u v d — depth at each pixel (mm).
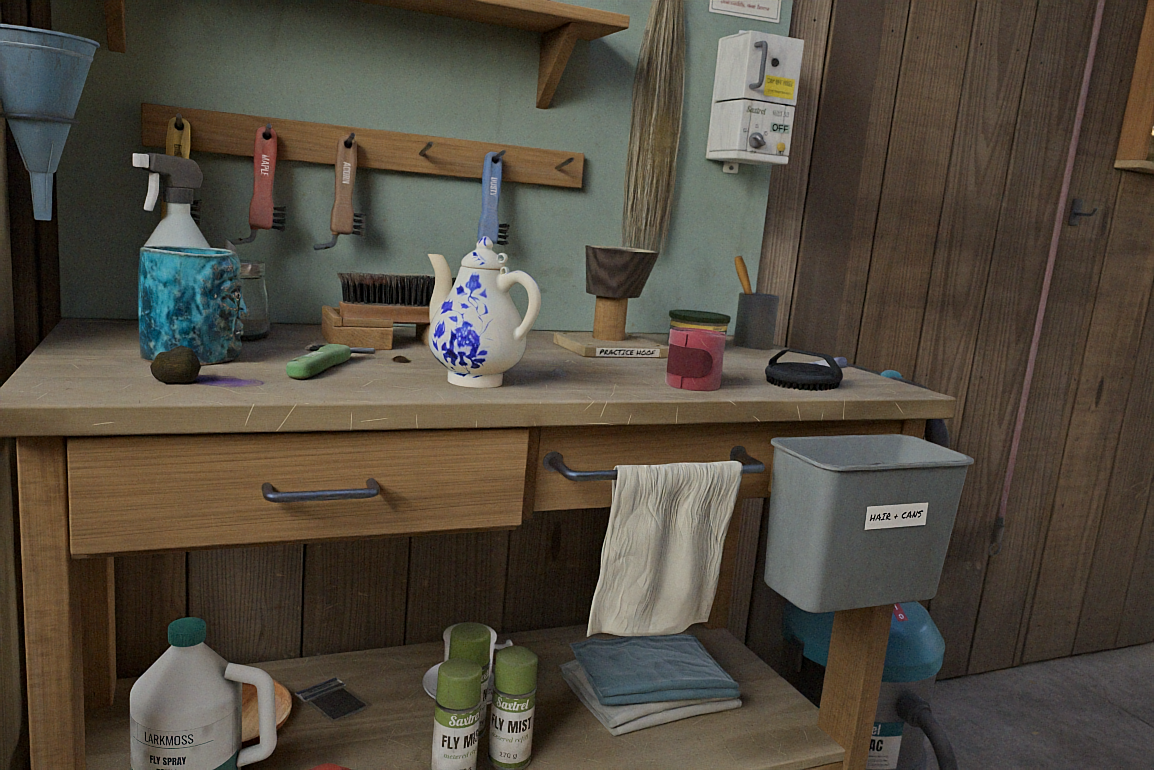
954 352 2007
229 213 1341
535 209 1528
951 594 2183
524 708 1269
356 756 1291
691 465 1088
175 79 1274
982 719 2088
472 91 1442
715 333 1196
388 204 1430
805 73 1696
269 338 1272
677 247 1652
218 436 905
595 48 1506
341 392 980
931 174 1867
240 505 929
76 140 1244
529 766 1303
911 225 1877
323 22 1333
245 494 929
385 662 1554
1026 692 2232
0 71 969
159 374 938
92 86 1237
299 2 1315
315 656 1554
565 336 1420
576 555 1736
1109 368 2223
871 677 1385
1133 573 2452
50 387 891
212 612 1483
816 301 1824
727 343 1634
